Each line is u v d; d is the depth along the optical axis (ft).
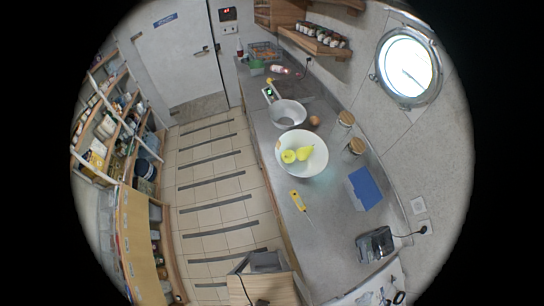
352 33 1.663
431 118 0.963
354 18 1.408
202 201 4.808
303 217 1.975
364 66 1.818
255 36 4.411
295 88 3.187
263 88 3.515
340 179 2.275
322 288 1.389
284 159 2.121
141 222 2.690
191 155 5.791
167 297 2.221
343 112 2.181
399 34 0.835
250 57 4.699
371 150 2.275
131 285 1.107
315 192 2.169
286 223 1.933
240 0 2.888
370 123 2.179
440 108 0.779
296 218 1.969
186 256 3.688
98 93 1.603
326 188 2.200
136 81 3.569
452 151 0.706
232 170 5.475
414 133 1.310
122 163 3.282
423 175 1.235
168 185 5.033
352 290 1.304
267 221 4.542
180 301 2.452
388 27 0.966
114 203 2.011
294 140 2.367
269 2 2.250
